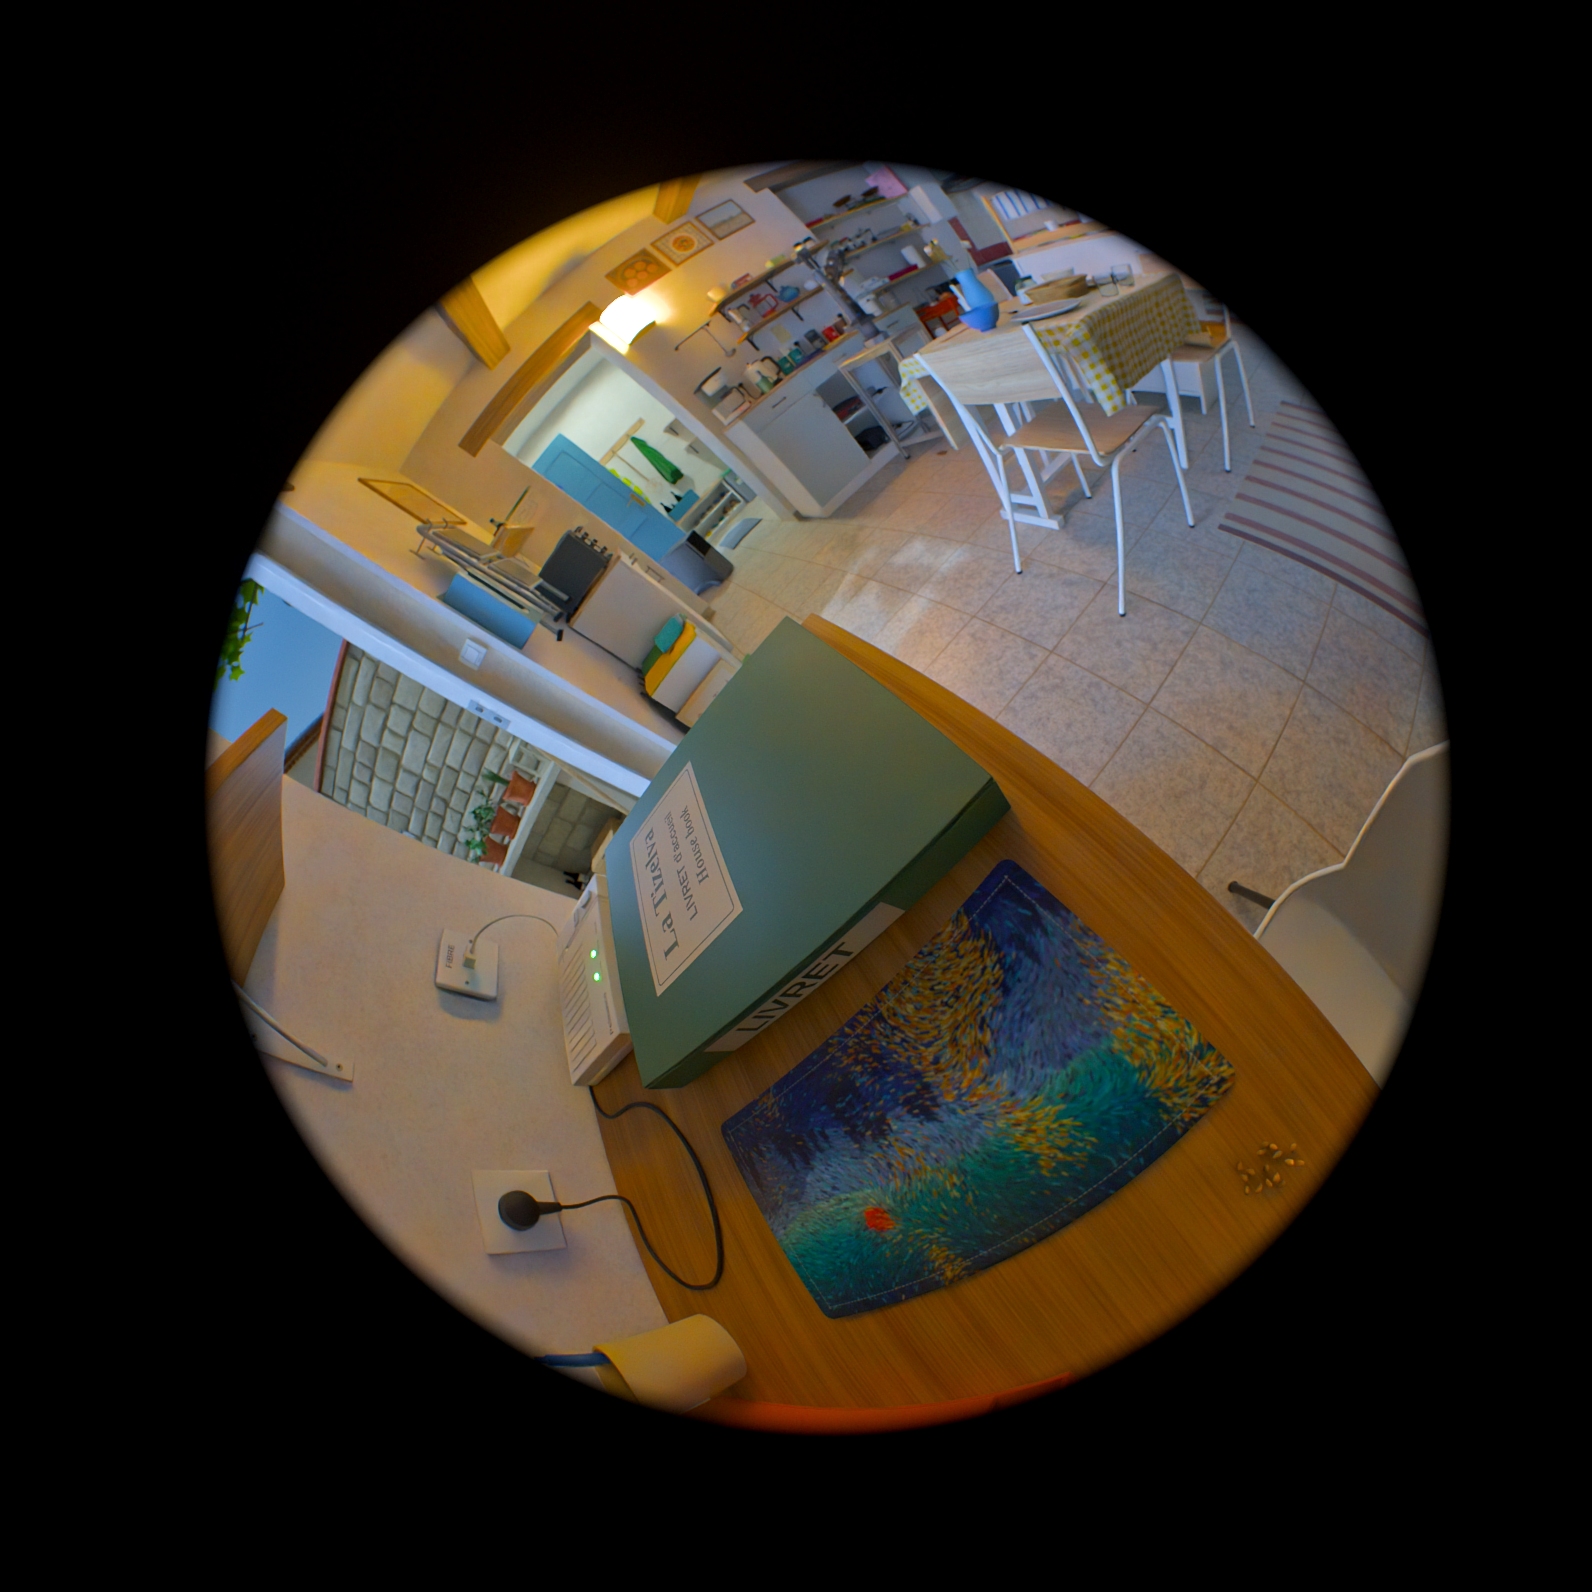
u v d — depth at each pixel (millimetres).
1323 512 442
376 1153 112
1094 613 965
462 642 885
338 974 186
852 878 204
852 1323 110
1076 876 169
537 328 948
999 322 599
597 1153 290
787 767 268
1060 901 170
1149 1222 75
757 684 336
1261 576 618
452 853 1839
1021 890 182
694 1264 179
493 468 1399
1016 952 172
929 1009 186
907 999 195
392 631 716
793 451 1911
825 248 1180
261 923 117
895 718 227
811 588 1997
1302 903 214
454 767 1619
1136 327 377
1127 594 908
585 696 1222
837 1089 194
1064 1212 100
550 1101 302
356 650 993
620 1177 263
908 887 201
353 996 189
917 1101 167
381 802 1404
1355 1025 132
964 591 1319
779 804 259
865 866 202
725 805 296
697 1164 220
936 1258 116
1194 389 739
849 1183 162
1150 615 844
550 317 937
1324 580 466
